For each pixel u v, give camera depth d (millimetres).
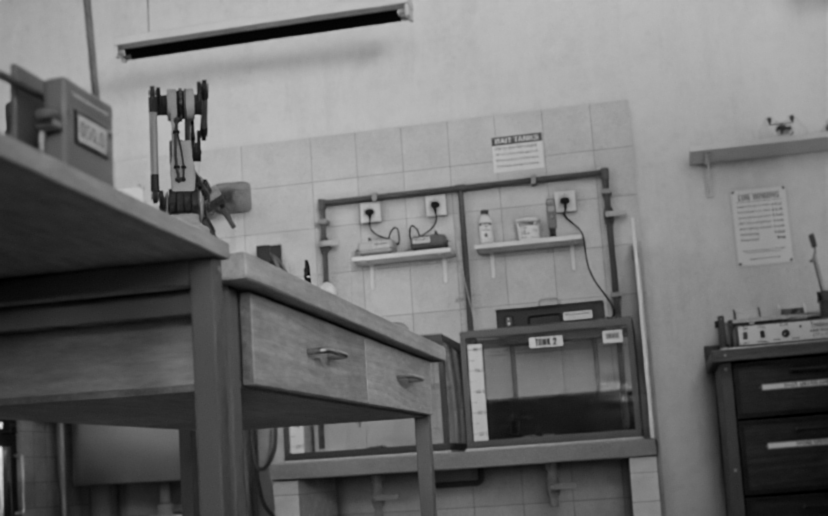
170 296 1675
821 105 4929
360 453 4558
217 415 1395
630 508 4851
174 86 5557
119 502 5280
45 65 5718
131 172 5527
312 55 5434
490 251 5049
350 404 2268
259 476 5196
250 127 5448
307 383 1934
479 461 4422
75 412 1992
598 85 5139
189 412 2174
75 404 1807
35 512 4850
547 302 5041
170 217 1280
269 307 1780
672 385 4898
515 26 5254
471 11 5306
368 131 5313
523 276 5078
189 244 1345
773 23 5018
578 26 5194
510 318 4878
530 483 4950
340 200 5244
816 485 4137
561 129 5132
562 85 5172
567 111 5138
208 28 4928
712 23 5073
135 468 4784
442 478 5029
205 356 1408
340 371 2140
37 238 1261
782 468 4171
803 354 4179
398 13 4777
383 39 5374
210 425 1395
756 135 4968
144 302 1682
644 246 5002
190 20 5588
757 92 4992
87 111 1221
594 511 4879
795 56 4980
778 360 4225
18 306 1723
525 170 5140
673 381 4900
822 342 4168
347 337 2212
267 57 5479
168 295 1676
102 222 1206
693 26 5088
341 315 2083
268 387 1752
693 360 4895
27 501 4798
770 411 4206
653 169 5039
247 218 5375
